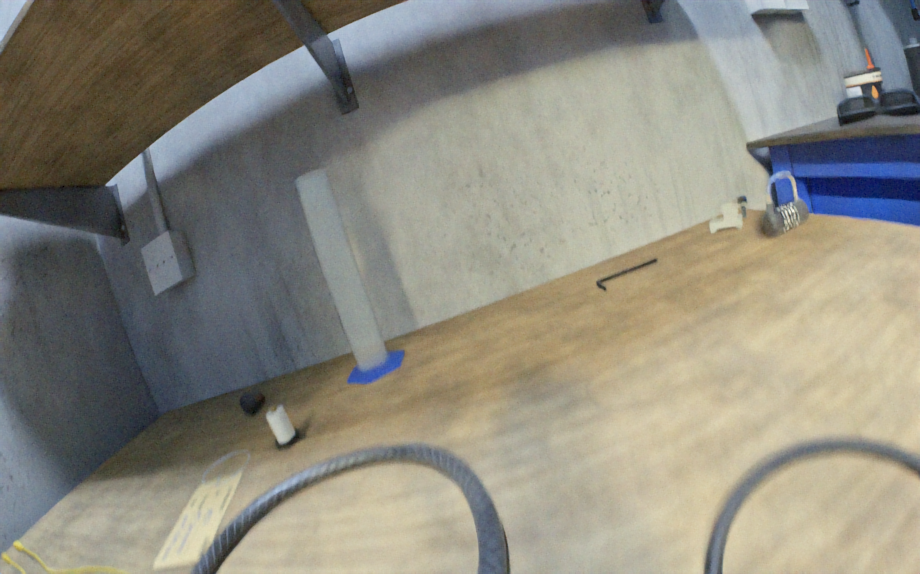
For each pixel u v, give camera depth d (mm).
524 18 492
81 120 302
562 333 362
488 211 546
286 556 178
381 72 507
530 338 381
